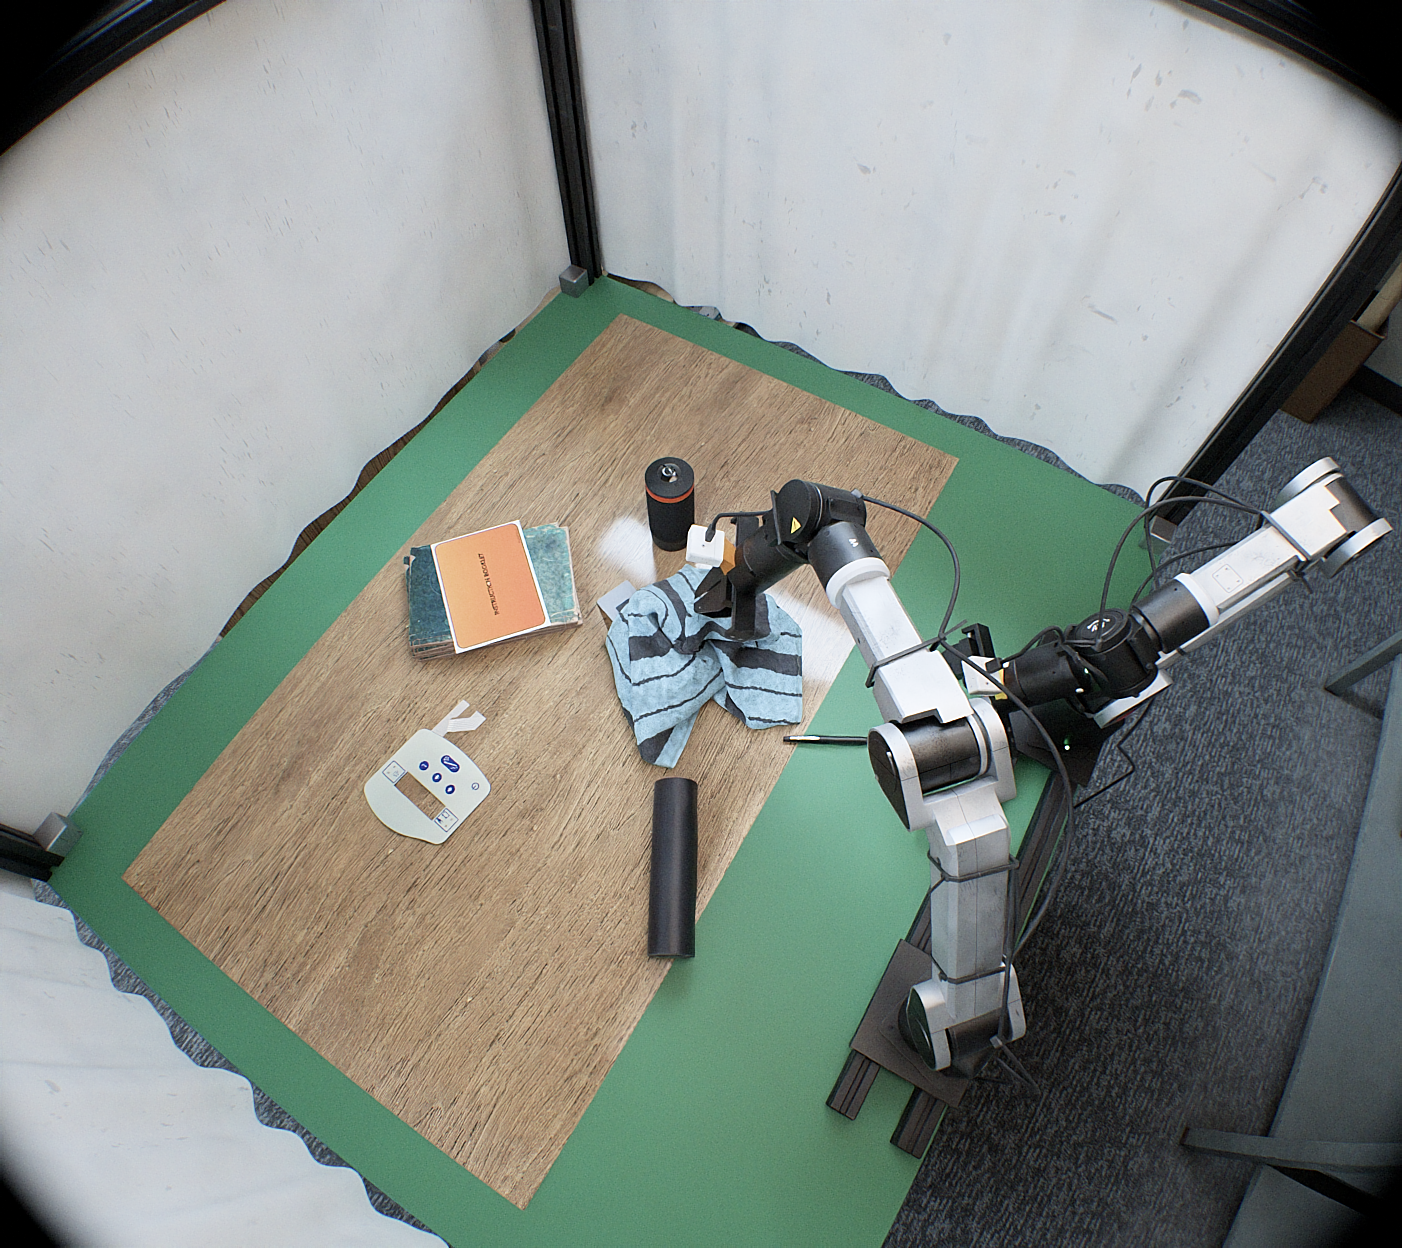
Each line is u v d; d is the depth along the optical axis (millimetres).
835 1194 751
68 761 900
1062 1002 1592
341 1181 713
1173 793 1802
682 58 971
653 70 1013
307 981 840
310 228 876
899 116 896
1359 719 1887
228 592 1036
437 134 967
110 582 848
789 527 704
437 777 948
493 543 1069
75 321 676
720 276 1267
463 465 1178
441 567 1050
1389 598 2060
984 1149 1465
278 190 814
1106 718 812
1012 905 581
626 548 1108
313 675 1015
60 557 778
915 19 792
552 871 901
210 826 920
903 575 1090
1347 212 695
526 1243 727
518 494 1152
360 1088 792
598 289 1363
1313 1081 1272
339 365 1032
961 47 798
